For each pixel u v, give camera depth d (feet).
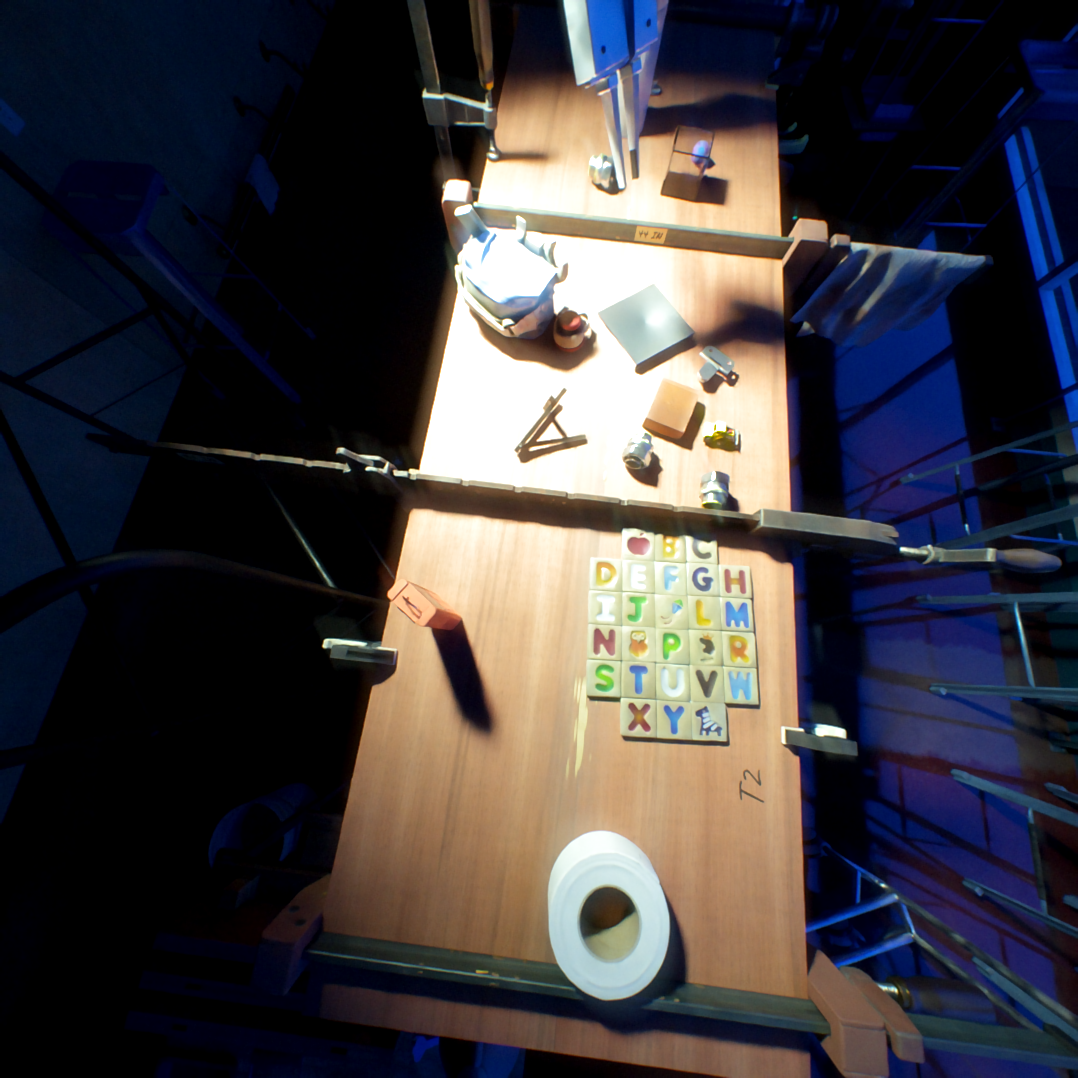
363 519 5.713
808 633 5.409
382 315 6.596
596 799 1.750
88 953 4.415
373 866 1.675
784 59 8.365
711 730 1.810
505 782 1.762
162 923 4.493
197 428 6.030
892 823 4.856
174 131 5.680
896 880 4.708
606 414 2.228
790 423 6.210
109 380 5.250
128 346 5.425
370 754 1.781
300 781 4.869
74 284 4.771
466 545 2.027
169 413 6.086
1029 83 4.565
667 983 1.570
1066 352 5.829
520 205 2.603
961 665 5.335
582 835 1.708
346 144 7.555
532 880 1.672
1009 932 4.597
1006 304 6.520
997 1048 1.469
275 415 6.106
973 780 4.796
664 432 2.168
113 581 5.438
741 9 3.007
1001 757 5.060
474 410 2.221
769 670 1.898
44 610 4.858
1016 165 6.770
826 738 1.714
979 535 4.870
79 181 3.942
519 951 1.610
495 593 1.969
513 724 1.821
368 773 1.762
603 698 1.855
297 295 6.669
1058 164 7.717
